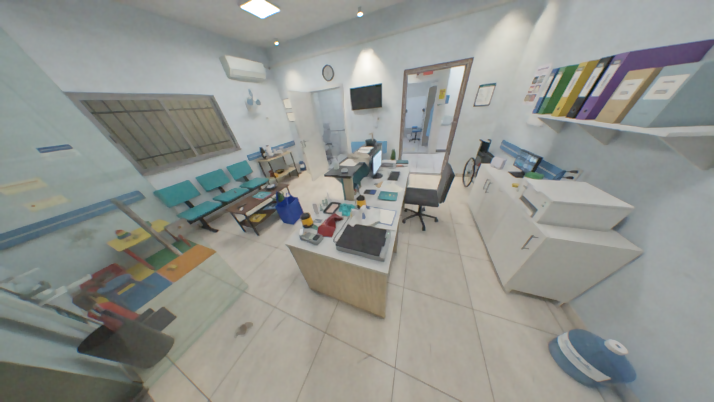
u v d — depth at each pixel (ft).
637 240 2.981
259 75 10.788
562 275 3.677
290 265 6.205
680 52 2.537
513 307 4.288
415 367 3.508
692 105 2.162
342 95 11.277
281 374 3.622
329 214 4.946
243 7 6.785
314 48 10.340
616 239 3.114
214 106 9.273
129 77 6.366
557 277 3.751
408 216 8.102
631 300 2.960
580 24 4.690
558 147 4.901
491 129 9.336
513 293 4.581
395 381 3.361
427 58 8.658
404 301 4.685
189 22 7.583
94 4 5.540
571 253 3.331
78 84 5.447
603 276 3.352
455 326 4.060
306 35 10.105
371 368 3.562
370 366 3.591
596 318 3.442
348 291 4.232
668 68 2.254
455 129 9.949
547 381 3.163
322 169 14.699
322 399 3.249
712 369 2.138
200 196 8.967
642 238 2.921
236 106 10.149
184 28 7.617
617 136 3.480
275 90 12.663
